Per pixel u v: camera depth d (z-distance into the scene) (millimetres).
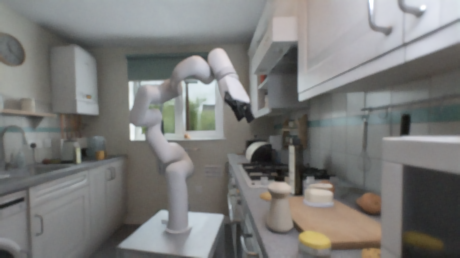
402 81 773
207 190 2684
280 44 1037
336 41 677
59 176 1543
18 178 1370
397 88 809
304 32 920
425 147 309
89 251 2012
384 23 479
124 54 2596
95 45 2590
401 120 720
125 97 2679
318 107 1448
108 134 2705
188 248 814
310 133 1581
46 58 2168
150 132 983
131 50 2654
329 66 718
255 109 2153
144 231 960
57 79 2194
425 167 310
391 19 460
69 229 1657
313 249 412
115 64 2668
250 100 2480
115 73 2672
